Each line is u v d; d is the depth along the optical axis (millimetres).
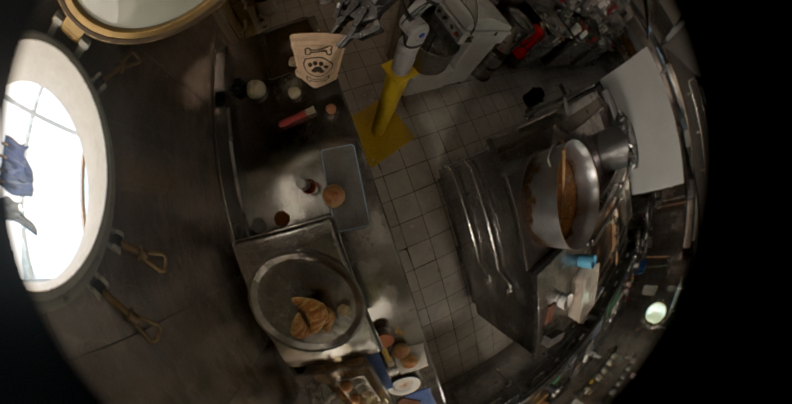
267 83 943
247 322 499
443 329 1418
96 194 183
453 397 927
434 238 1639
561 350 645
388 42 1858
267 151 865
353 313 541
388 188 1733
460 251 1540
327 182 837
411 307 722
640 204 926
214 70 825
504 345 1298
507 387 643
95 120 181
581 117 1001
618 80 921
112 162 225
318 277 569
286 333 512
